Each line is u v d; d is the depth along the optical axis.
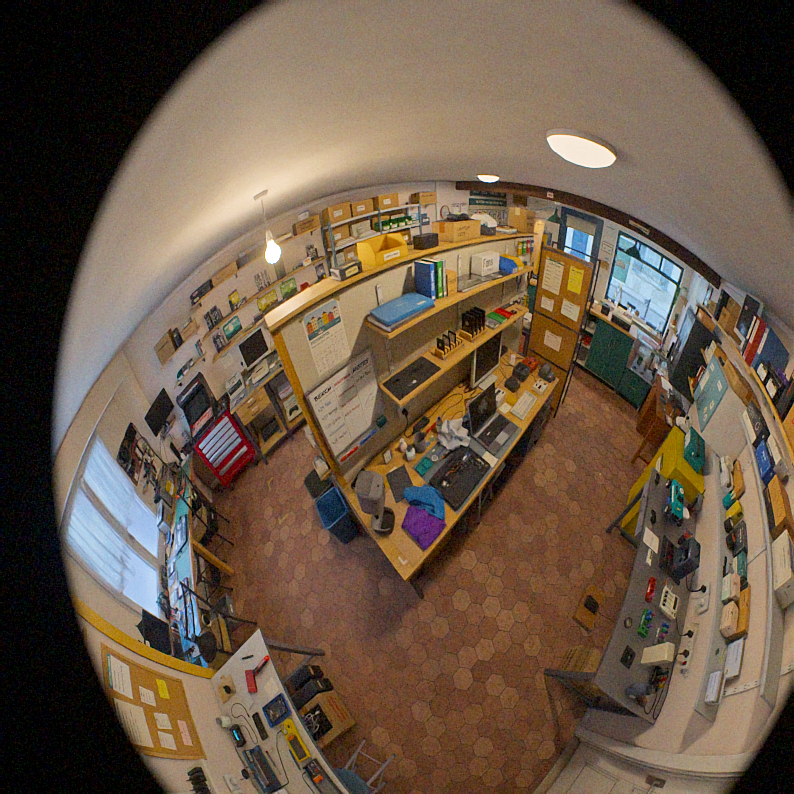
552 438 2.733
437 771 0.947
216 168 0.172
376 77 0.185
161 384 1.206
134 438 0.807
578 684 1.109
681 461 1.242
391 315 1.003
